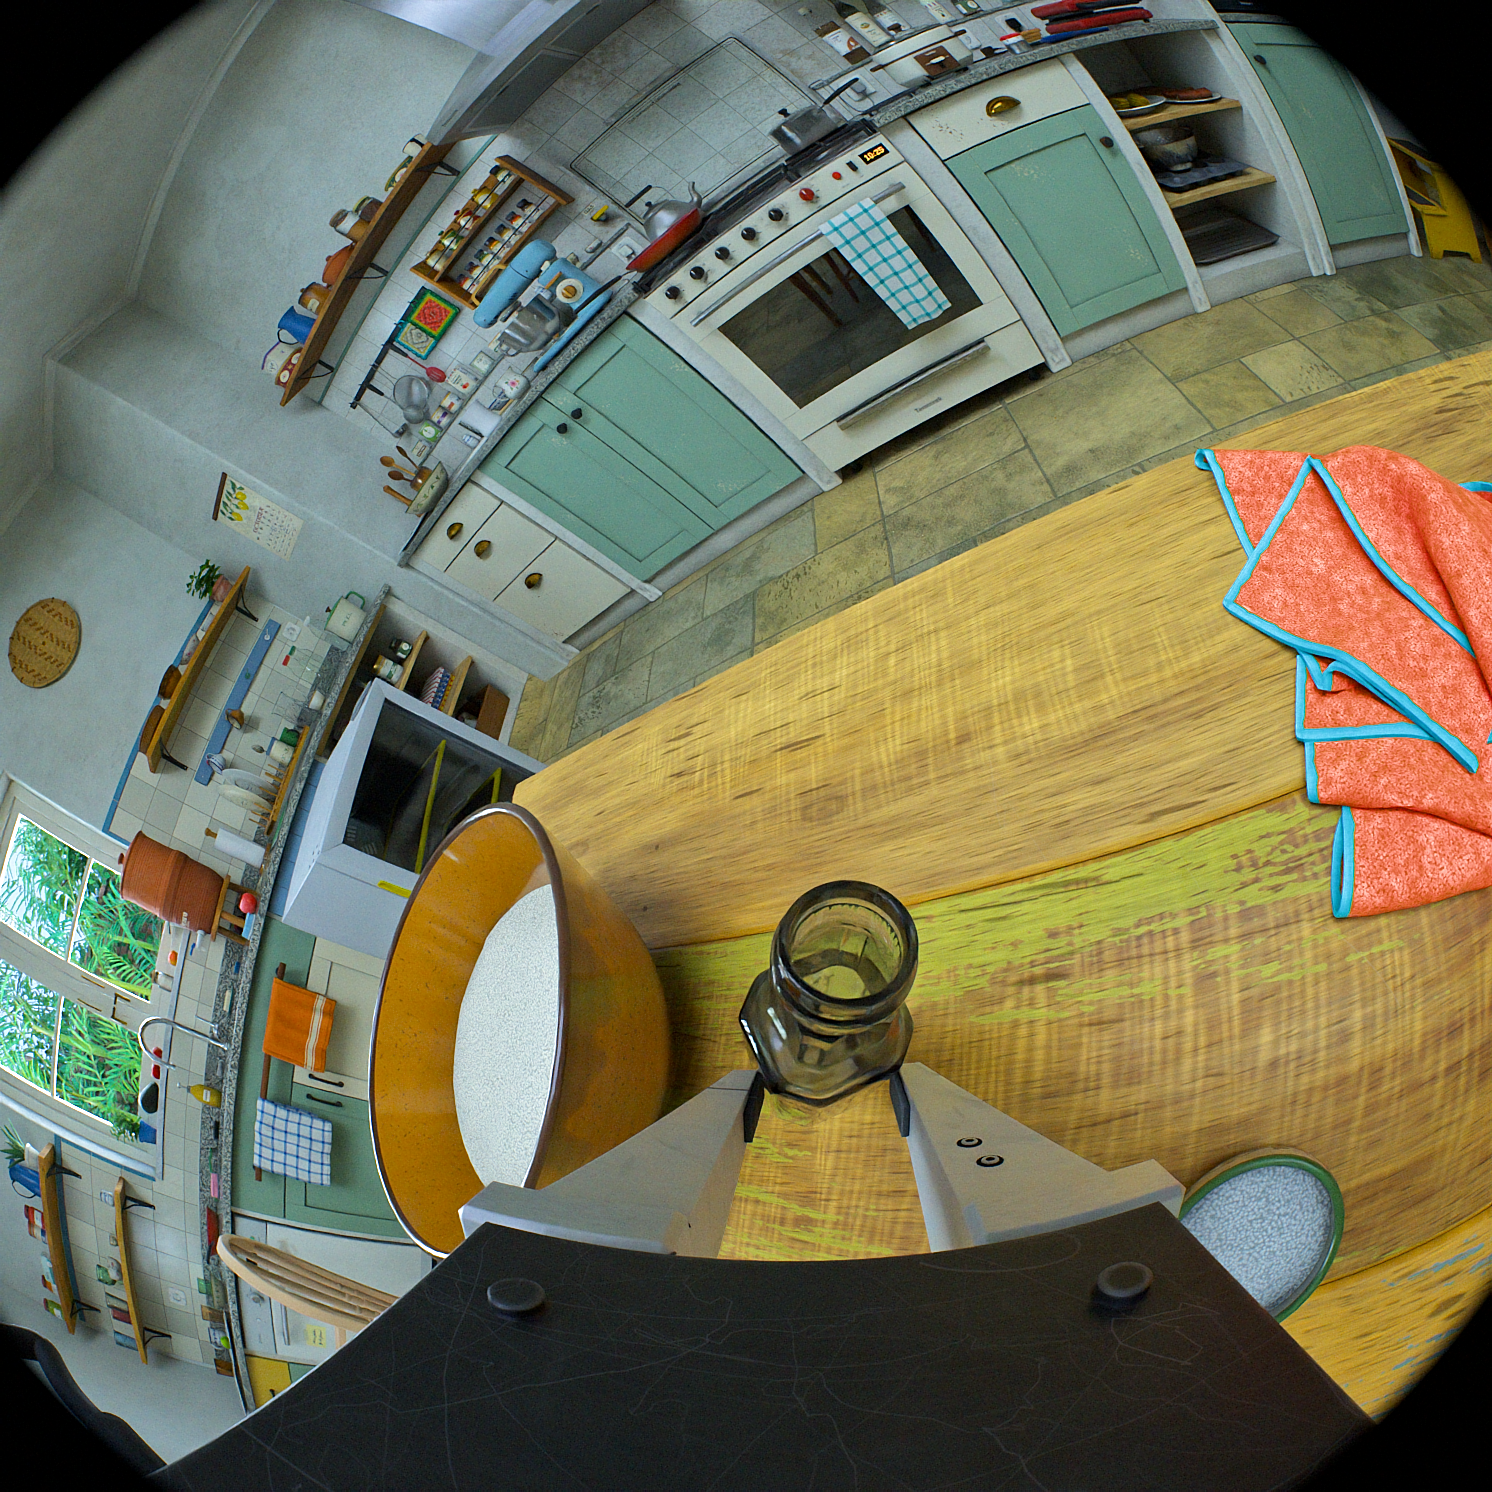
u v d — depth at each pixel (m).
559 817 0.506
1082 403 1.228
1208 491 0.212
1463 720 0.086
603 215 1.388
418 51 0.644
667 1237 0.062
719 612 1.976
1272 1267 0.071
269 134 0.717
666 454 1.749
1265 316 0.818
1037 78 0.542
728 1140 0.110
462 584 2.267
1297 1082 0.112
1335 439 0.155
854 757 0.314
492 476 1.803
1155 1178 0.055
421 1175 0.267
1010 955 0.214
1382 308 0.483
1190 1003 0.155
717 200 1.290
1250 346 0.856
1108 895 0.195
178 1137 1.270
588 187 1.261
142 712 1.686
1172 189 0.737
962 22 0.576
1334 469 0.141
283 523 1.878
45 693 1.275
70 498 1.359
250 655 2.145
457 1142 0.304
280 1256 0.888
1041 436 1.294
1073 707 0.236
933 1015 0.226
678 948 0.345
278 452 1.759
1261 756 0.166
